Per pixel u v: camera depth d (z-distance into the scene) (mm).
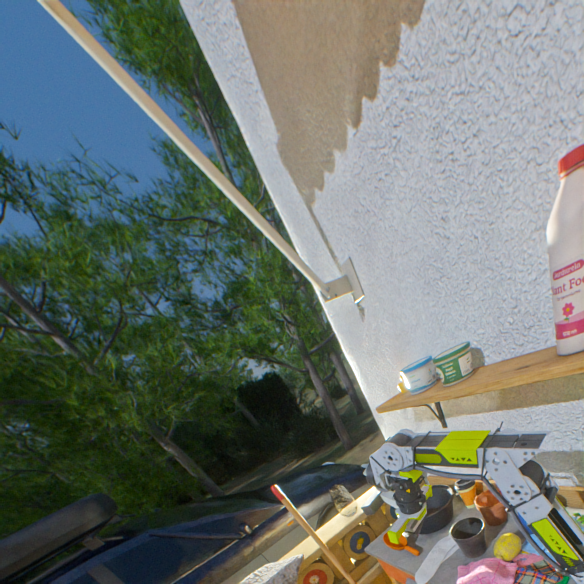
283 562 1129
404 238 768
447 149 595
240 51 744
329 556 1145
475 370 836
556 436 837
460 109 547
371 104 633
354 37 581
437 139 595
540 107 484
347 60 611
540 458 922
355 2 549
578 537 532
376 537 1366
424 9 499
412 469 538
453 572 926
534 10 430
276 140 834
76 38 554
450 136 580
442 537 1092
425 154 625
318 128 738
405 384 1002
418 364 862
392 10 524
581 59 430
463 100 536
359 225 831
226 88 834
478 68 501
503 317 729
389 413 1309
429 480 1393
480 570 797
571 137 481
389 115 623
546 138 499
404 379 931
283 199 948
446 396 789
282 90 737
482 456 455
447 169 616
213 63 813
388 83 591
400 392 1085
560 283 512
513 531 958
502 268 664
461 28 485
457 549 999
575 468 861
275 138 832
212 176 704
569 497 913
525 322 703
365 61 594
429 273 783
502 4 445
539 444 417
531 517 490
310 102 711
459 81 525
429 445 510
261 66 734
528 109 493
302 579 1173
